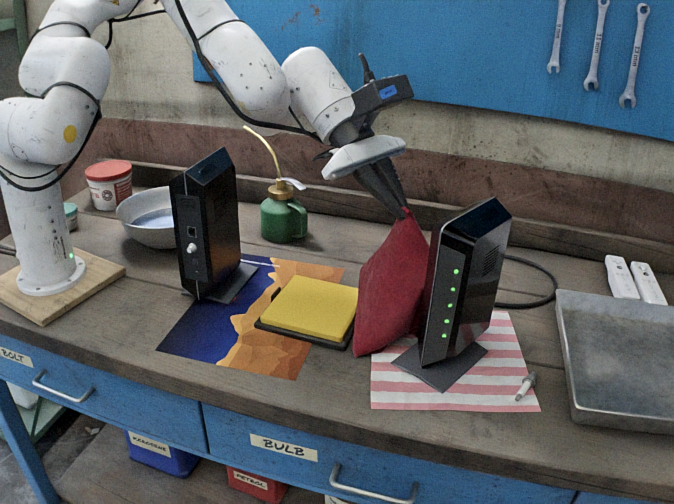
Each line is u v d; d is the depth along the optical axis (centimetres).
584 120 88.7
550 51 85.1
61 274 83.7
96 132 125.7
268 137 112.1
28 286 82.5
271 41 100.0
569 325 80.5
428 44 91.4
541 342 77.2
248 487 124.7
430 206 105.1
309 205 113.6
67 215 102.2
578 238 98.2
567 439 60.5
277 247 100.9
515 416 64.2
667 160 88.0
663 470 55.0
